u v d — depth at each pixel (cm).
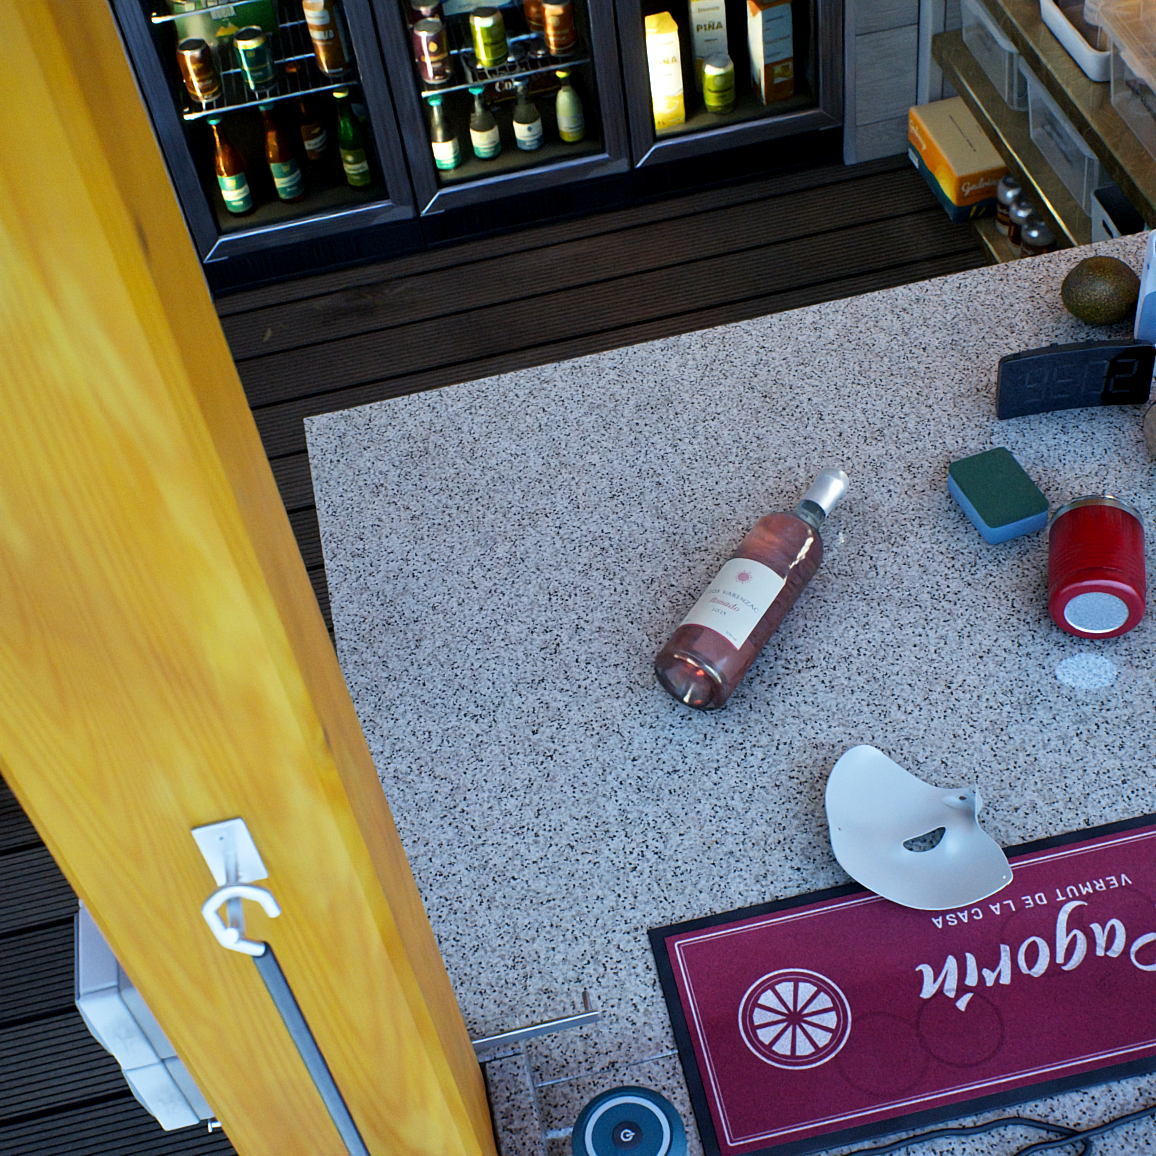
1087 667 159.4
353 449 190.7
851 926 143.7
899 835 148.9
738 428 186.0
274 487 84.6
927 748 155.3
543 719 162.4
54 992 256.7
